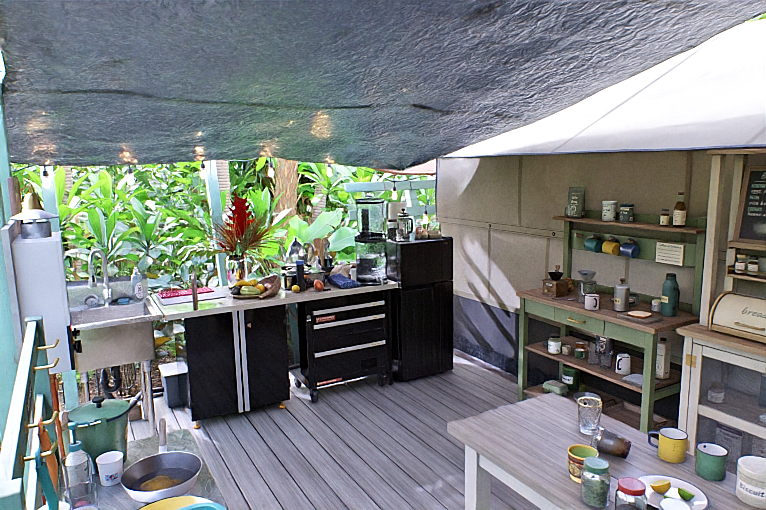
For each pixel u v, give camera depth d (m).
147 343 3.597
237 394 3.935
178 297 3.976
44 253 1.816
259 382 4.003
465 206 5.099
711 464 1.706
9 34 2.217
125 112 3.214
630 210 3.467
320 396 4.380
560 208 4.120
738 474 1.623
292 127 3.934
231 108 3.319
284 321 4.033
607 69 3.469
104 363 3.488
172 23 2.267
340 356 4.287
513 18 2.603
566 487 1.694
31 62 2.449
